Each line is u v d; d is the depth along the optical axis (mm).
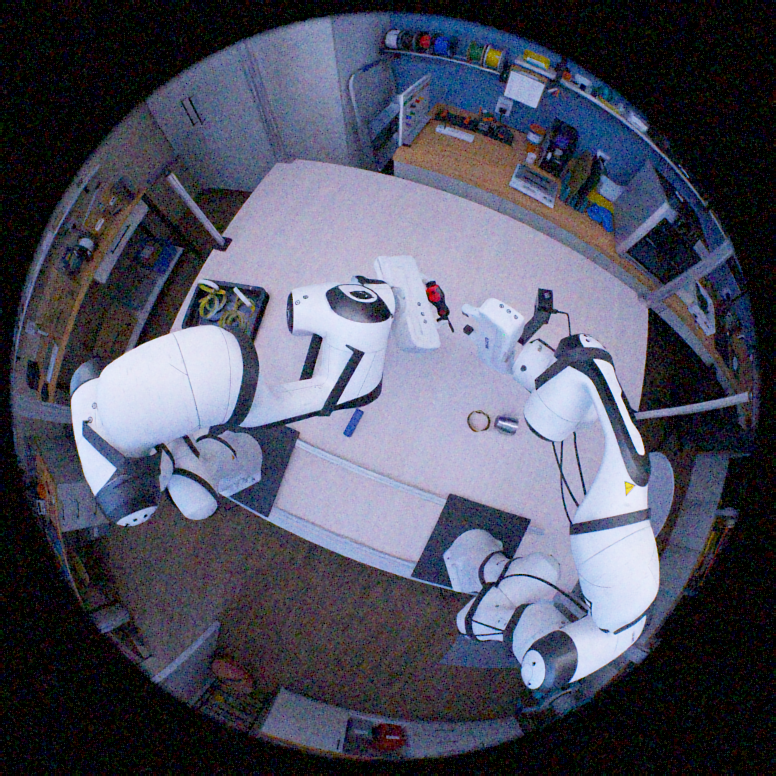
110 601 1340
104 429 230
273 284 1005
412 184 1064
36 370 824
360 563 1603
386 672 1468
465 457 923
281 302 995
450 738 979
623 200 947
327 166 1085
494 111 1089
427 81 847
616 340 973
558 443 925
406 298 568
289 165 1093
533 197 1051
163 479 429
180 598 1532
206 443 681
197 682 1064
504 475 914
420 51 710
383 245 1022
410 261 609
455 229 1031
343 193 1059
